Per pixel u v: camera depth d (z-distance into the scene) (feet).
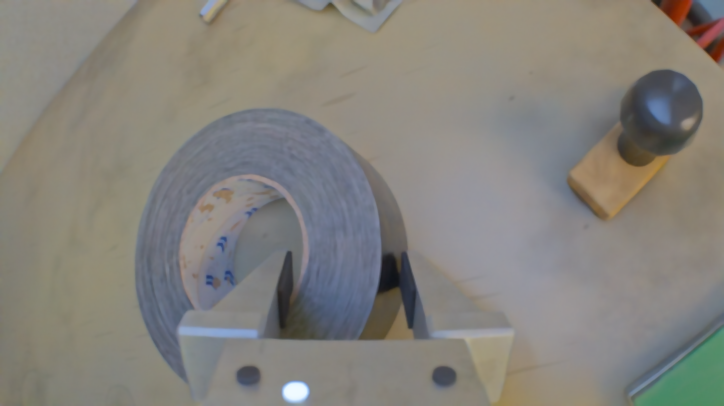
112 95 1.036
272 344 0.371
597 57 0.626
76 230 0.996
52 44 1.044
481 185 0.661
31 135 1.174
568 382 0.561
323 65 0.806
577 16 0.648
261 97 0.846
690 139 0.393
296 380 0.329
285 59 0.842
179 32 0.982
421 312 0.481
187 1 0.997
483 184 0.660
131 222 0.921
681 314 0.519
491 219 0.646
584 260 0.585
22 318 1.039
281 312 0.528
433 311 0.461
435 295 0.494
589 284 0.577
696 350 0.463
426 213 0.685
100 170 0.997
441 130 0.700
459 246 0.656
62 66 1.117
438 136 0.700
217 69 0.906
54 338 0.968
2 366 1.054
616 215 0.579
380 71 0.760
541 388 0.573
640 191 0.571
